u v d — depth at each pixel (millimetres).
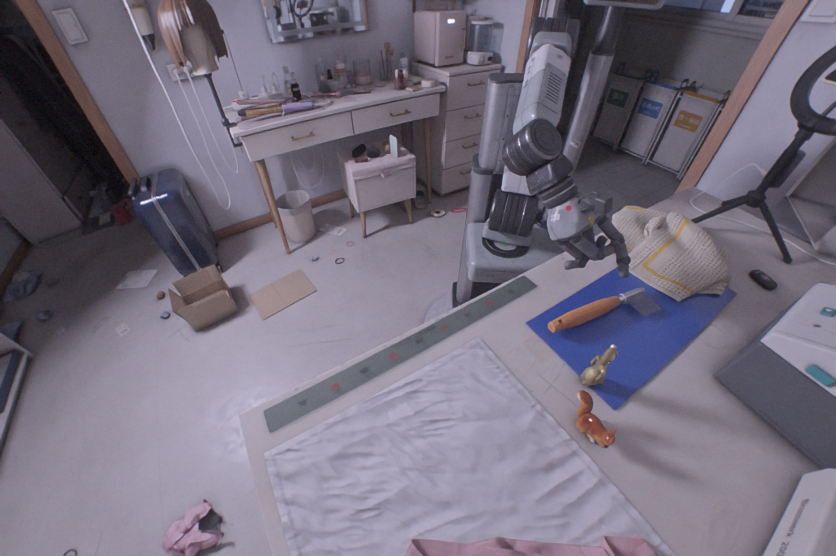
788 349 332
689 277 550
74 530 864
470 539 319
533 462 371
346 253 1790
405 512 340
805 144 813
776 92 826
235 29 1336
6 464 997
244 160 1732
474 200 948
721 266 546
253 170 1793
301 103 1343
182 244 1484
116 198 2332
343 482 364
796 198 767
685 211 736
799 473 331
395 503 347
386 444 394
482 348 489
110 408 1166
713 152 1034
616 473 355
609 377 441
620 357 463
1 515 882
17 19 1779
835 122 458
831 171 699
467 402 429
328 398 442
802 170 841
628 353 467
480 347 490
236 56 1406
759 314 506
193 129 1506
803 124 500
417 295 1546
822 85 738
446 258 1728
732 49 1845
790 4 724
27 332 1452
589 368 424
